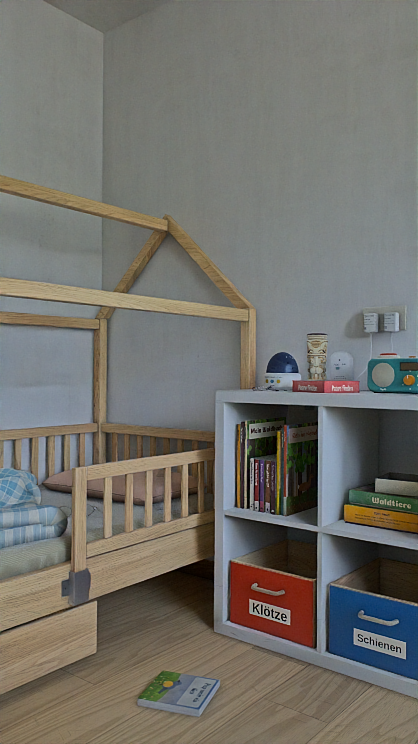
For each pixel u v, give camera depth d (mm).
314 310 2318
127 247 2923
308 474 2077
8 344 2639
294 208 2374
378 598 1747
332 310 2273
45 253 2781
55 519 1820
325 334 2141
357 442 2017
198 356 2656
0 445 2562
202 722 1544
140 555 1986
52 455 2760
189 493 2435
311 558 2259
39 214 2756
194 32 2683
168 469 2061
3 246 2620
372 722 1549
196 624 2139
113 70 2990
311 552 2259
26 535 1767
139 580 1983
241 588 2034
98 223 3015
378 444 2139
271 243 2436
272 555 2243
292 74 2383
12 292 1623
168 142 2770
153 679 1757
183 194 2714
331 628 1835
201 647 1962
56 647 1742
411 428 2091
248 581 2017
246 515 2008
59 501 2343
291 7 2388
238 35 2540
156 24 2820
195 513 2245
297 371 2121
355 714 1584
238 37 2540
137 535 1949
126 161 2932
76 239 2914
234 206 2546
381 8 2166
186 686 1684
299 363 2356
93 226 2992
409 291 2099
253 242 2488
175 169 2744
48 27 2791
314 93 2325
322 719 1561
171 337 2751
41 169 2764
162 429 2711
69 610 1778
